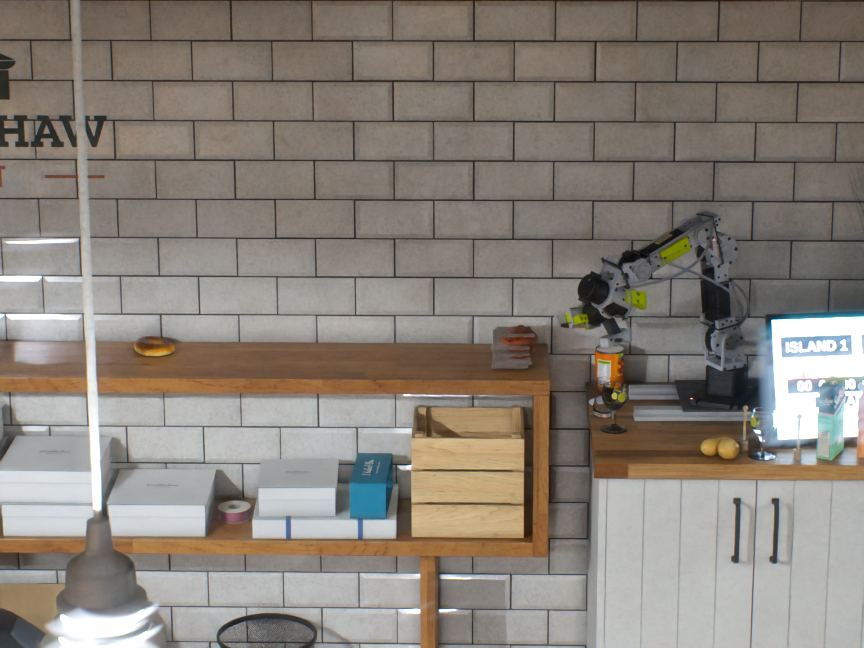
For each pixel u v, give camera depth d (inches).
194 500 243.89
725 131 241.72
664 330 247.70
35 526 244.11
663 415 237.78
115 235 246.85
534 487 240.38
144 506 243.19
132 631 67.64
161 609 258.21
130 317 249.21
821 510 228.07
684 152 242.44
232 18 240.26
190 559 256.42
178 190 245.22
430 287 247.29
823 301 246.30
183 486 247.59
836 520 228.30
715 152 242.35
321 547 242.98
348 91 241.80
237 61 241.31
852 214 243.67
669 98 240.97
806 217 243.91
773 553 227.91
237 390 238.46
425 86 241.44
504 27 239.51
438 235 245.69
